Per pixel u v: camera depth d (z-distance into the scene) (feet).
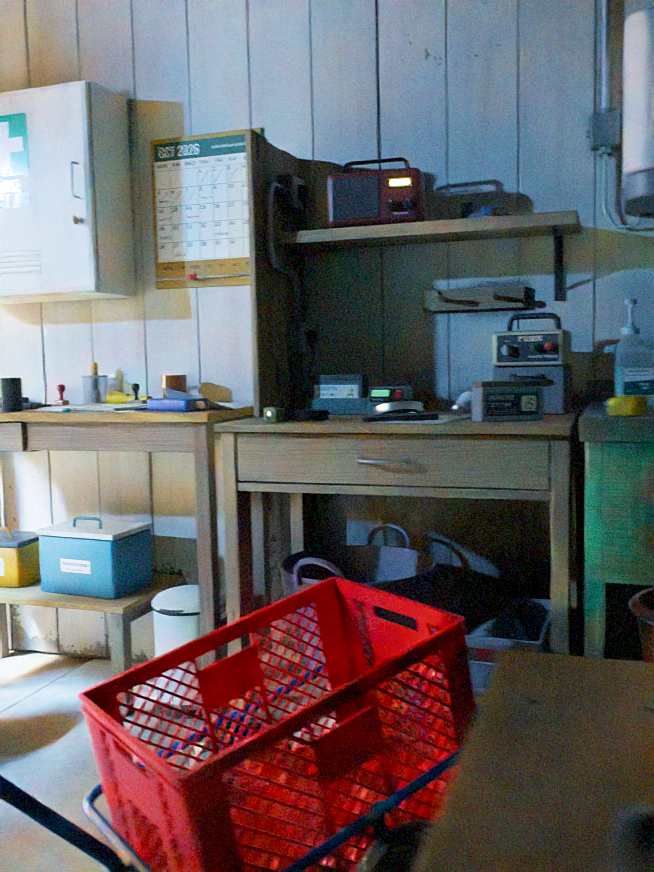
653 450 5.476
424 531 8.120
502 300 7.612
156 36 8.547
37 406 8.504
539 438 5.921
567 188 7.412
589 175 7.344
